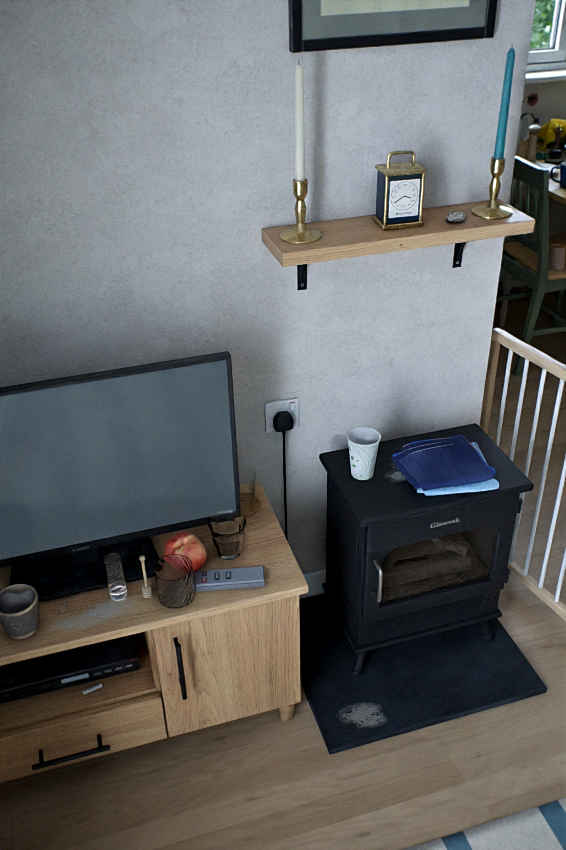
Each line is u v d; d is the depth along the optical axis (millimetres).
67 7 1457
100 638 1668
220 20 1541
